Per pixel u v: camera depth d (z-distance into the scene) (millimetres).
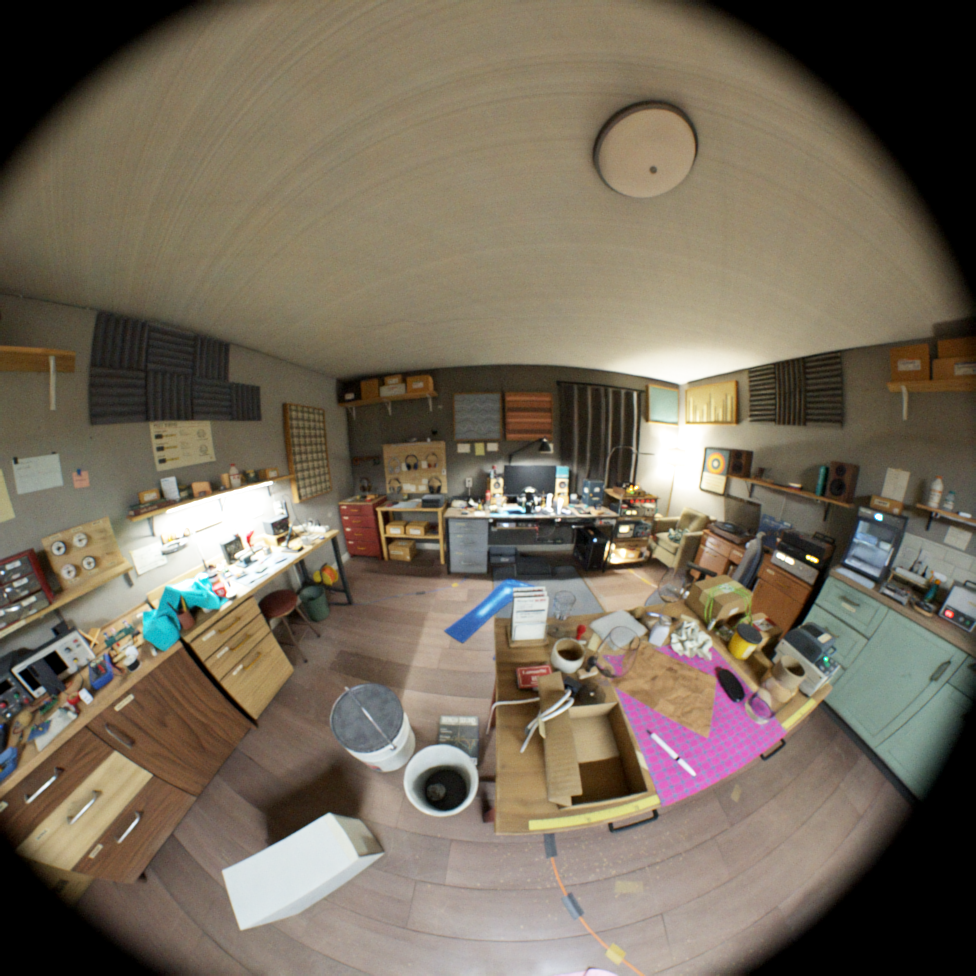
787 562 561
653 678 349
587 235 477
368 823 336
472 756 668
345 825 246
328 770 539
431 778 573
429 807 394
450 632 1573
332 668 1178
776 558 664
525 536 2816
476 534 2250
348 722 600
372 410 2661
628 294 778
